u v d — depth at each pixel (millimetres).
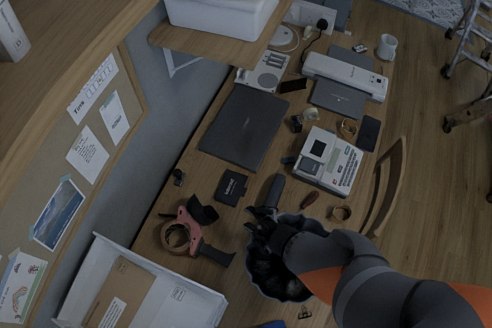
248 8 596
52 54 219
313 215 1028
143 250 986
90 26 232
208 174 1103
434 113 2111
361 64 1298
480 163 1912
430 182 1862
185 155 1138
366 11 2653
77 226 681
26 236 526
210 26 687
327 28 1376
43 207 558
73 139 590
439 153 1957
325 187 1042
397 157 1088
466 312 272
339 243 646
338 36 1415
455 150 1965
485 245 1638
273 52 1340
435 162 1926
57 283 680
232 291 925
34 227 543
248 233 1007
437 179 1869
